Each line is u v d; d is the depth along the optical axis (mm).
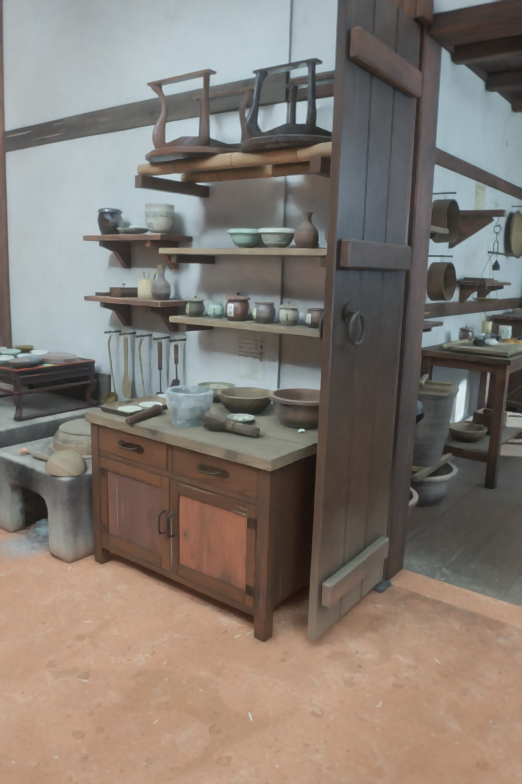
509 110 4480
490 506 3156
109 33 2851
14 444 2789
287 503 1968
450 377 4217
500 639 1990
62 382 3420
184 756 1472
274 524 1899
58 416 2982
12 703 1628
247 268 2548
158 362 2849
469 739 1546
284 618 2094
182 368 2858
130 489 2265
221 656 1875
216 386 2584
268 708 1652
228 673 1795
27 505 2797
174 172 2267
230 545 1993
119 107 2861
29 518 2815
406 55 1880
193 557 2109
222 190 2571
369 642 1966
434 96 2081
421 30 1973
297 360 2479
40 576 2319
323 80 2064
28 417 2892
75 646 1896
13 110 3397
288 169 2229
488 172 4237
